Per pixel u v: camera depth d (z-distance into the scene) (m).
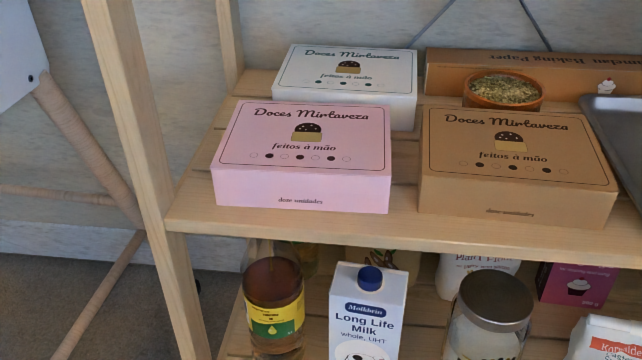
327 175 0.496
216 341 0.950
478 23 0.724
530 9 0.705
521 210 0.501
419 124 0.656
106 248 1.080
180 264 0.576
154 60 0.819
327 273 0.917
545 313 0.846
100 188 0.995
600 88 0.682
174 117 0.878
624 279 0.902
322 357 0.784
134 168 0.481
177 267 0.568
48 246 1.098
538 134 0.546
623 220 0.513
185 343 0.636
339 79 0.649
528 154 0.518
